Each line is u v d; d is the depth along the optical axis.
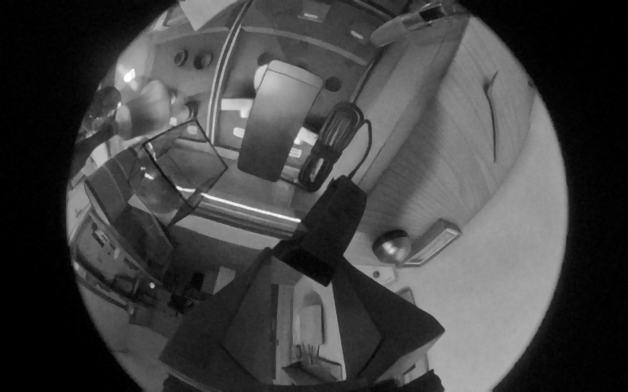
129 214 0.958
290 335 2.012
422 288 0.368
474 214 0.246
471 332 0.142
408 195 0.194
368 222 0.232
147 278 1.030
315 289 1.175
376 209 0.212
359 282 0.056
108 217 0.053
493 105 0.066
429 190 0.188
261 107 0.089
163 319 2.250
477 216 0.254
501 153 0.120
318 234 0.063
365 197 0.082
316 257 0.064
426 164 0.157
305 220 0.123
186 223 0.216
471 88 0.070
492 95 0.058
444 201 0.207
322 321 0.890
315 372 0.675
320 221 0.064
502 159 0.128
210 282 2.444
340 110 0.114
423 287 0.366
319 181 0.169
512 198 0.144
